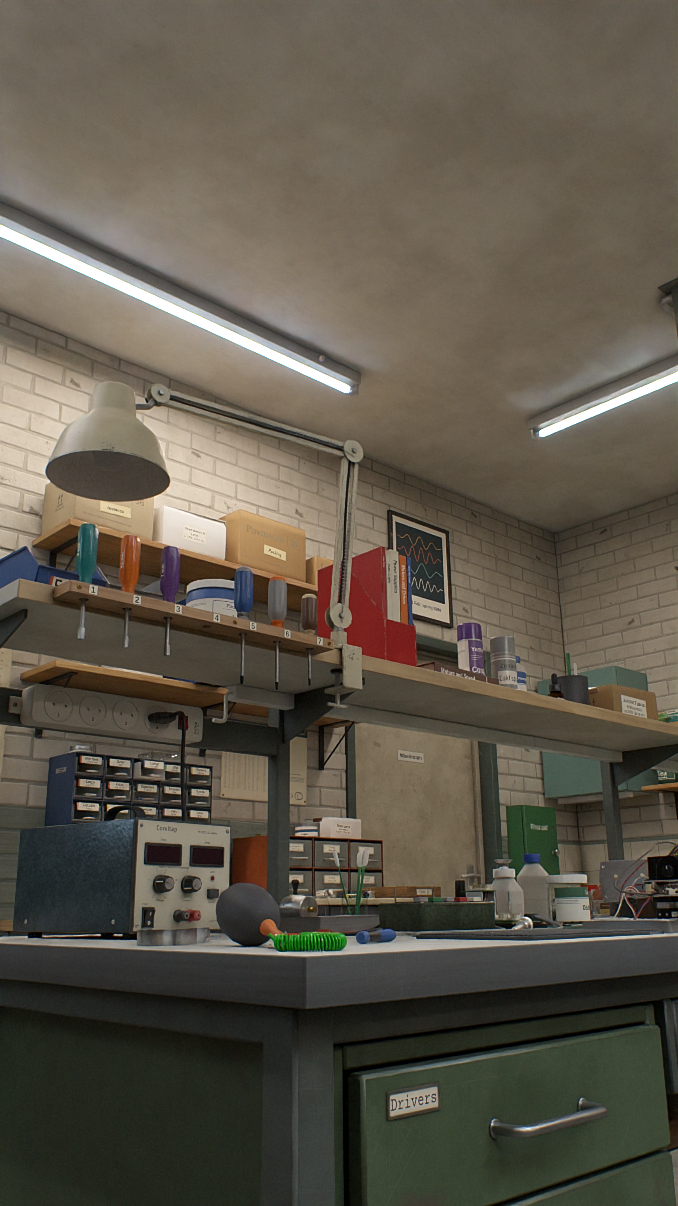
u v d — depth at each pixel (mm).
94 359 3661
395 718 1894
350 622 1581
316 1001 687
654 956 987
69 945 949
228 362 3778
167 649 1279
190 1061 855
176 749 3507
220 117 2603
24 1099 1052
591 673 4839
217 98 2541
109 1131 924
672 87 2519
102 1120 936
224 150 2718
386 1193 723
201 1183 813
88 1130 950
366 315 3489
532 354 3747
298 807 3833
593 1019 966
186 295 3326
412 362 3794
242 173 2805
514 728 2090
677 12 2303
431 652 4684
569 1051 904
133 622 1293
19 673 3167
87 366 3628
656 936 1005
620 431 4363
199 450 3905
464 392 4019
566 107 2582
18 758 3100
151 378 3821
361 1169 716
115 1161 908
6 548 3236
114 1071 938
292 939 760
